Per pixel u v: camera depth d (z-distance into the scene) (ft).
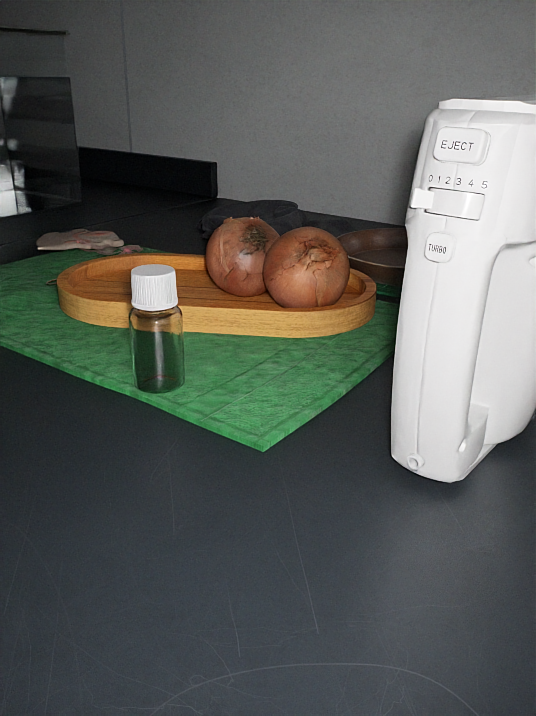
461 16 2.663
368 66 2.960
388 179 3.085
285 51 3.179
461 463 1.116
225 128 3.541
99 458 1.221
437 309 0.986
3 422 1.338
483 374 1.193
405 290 1.026
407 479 1.174
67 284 1.901
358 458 1.235
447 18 2.697
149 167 3.890
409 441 1.120
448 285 0.966
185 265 2.214
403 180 3.043
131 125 3.942
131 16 3.666
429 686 0.779
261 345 1.697
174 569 0.954
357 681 0.784
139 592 0.911
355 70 3.003
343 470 1.197
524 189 0.915
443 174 0.941
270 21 3.173
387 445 1.279
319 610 0.886
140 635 0.842
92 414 1.375
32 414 1.371
